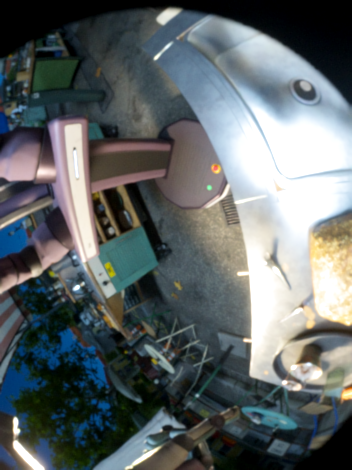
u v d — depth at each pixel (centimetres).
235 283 120.2
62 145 21.0
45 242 39.2
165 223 152.1
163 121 89.2
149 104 85.2
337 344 11.6
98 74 84.3
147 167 75.7
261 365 33.2
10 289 153.3
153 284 238.4
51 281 791.2
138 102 89.5
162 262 190.2
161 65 13.2
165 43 8.2
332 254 9.0
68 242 43.1
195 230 128.1
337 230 8.4
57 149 21.2
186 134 64.7
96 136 109.1
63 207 35.1
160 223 157.7
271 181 15.9
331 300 9.5
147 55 47.5
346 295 7.1
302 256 16.7
